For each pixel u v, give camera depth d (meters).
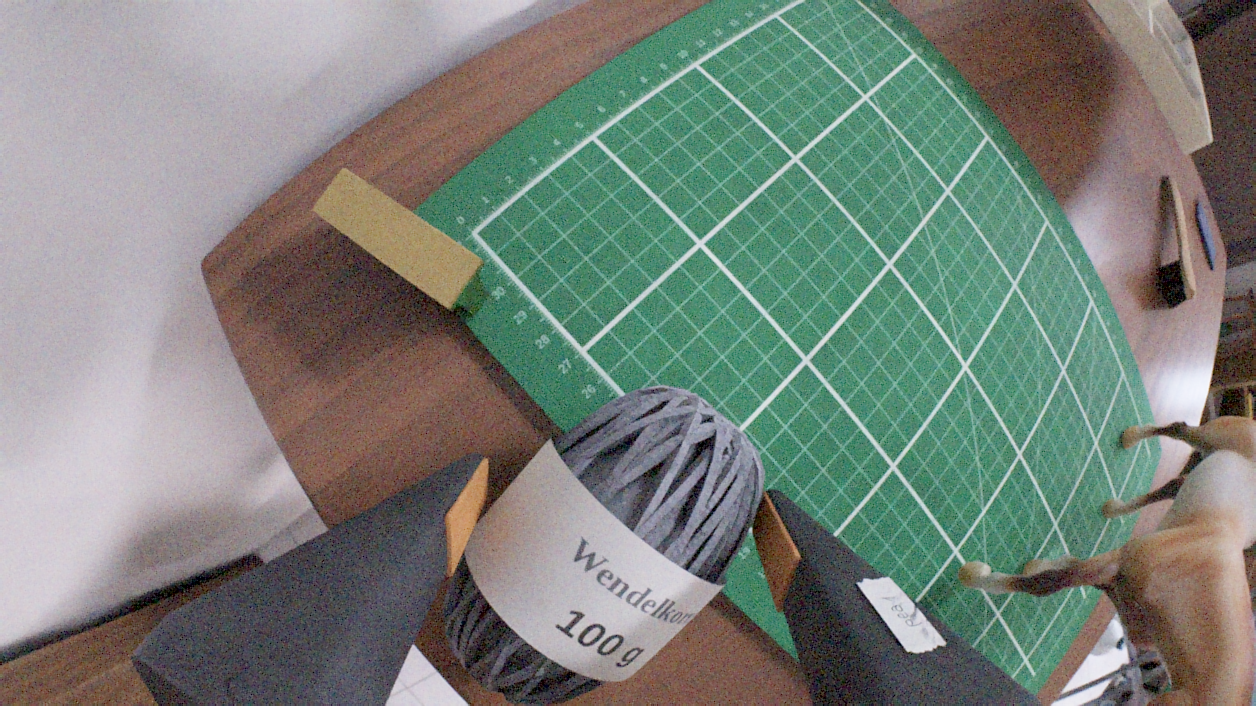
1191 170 0.247
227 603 0.055
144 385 0.201
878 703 0.057
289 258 0.162
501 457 0.163
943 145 0.188
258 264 0.161
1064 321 0.187
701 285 0.170
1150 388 0.197
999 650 0.167
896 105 0.188
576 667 0.105
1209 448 0.100
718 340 0.169
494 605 0.108
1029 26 0.218
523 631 0.105
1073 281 0.190
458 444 0.162
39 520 0.152
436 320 0.165
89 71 0.060
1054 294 0.187
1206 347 0.217
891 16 0.195
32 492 0.135
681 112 0.177
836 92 0.185
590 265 0.168
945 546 0.169
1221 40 0.456
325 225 0.165
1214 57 0.538
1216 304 0.228
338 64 0.148
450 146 0.172
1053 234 0.191
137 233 0.128
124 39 0.064
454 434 0.162
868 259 0.177
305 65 0.136
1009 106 0.202
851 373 0.172
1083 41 0.231
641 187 0.172
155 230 0.137
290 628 0.056
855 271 0.176
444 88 0.174
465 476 0.117
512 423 0.164
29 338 0.095
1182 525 0.082
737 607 0.164
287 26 0.115
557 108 0.173
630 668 0.113
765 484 0.165
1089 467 0.181
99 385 0.162
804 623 0.090
